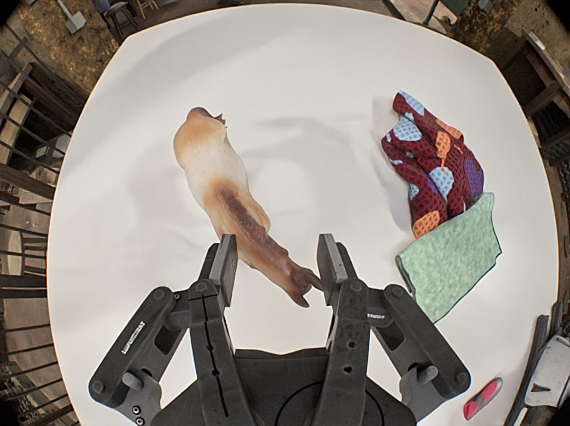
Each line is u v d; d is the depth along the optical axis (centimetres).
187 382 21.9
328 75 31.9
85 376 20.4
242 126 29.7
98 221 27.0
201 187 15.2
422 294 23.5
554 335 15.2
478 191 26.7
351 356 5.4
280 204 27.1
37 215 106.7
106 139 30.4
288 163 28.2
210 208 14.6
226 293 9.5
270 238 11.6
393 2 149.8
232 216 12.5
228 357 5.3
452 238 23.1
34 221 105.6
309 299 24.5
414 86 31.8
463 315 22.9
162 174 28.3
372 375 21.9
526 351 18.8
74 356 21.3
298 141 28.9
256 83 31.6
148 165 28.7
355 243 25.9
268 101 30.6
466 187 25.4
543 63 35.1
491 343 21.1
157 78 33.2
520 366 18.1
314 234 26.2
